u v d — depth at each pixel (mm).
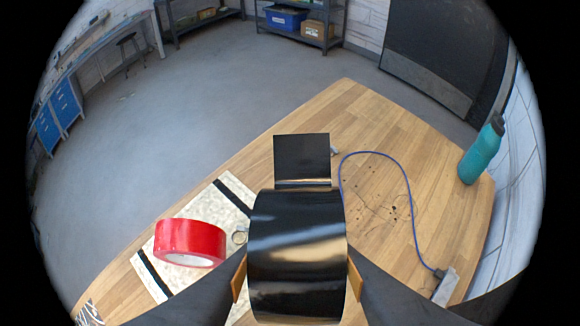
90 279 888
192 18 2557
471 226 380
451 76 1500
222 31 2825
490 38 817
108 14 1470
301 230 109
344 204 435
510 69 908
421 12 1291
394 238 388
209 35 2772
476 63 1172
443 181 456
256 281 102
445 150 511
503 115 578
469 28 982
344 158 495
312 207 119
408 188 447
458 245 361
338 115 580
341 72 2026
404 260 361
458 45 1224
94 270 940
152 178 1369
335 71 2035
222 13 2842
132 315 288
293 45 2390
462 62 1305
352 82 673
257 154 510
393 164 487
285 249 105
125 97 2001
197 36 2809
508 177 393
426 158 496
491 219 415
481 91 1330
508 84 1065
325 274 99
